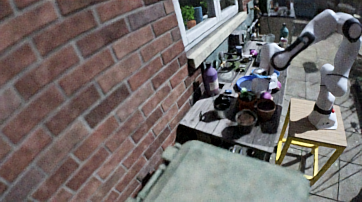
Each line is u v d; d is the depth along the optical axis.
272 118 0.805
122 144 0.663
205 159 0.585
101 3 0.455
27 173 0.347
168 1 0.697
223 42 1.263
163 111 0.854
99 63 0.507
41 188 0.385
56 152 0.428
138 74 0.661
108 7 0.478
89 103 0.506
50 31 0.350
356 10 3.358
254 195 0.431
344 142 0.694
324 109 0.774
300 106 1.024
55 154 0.425
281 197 0.397
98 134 0.557
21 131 0.330
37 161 0.374
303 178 0.426
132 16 0.566
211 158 0.583
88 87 0.493
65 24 0.380
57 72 0.398
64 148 0.451
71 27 0.398
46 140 0.397
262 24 2.453
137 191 0.796
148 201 0.515
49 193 0.408
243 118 0.768
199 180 0.523
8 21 0.247
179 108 0.968
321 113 0.798
